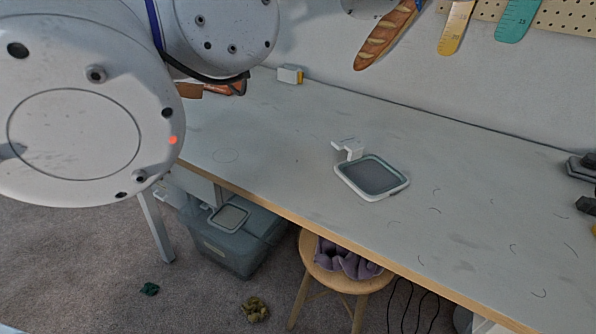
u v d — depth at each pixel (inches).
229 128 31.07
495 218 23.06
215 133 30.08
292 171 25.97
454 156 29.86
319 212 22.21
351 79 41.46
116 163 5.80
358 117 35.27
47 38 4.26
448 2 30.46
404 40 35.32
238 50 10.10
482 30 30.95
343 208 22.73
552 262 20.02
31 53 4.22
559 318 16.86
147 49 5.68
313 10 39.04
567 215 23.95
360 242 20.21
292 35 42.54
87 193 5.87
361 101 39.06
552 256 20.44
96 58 4.64
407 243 20.43
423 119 36.10
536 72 30.53
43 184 5.35
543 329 16.28
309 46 42.08
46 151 5.06
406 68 36.90
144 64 5.16
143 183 6.38
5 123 4.54
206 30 9.48
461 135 33.52
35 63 4.30
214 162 26.20
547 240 21.60
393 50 36.56
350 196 23.89
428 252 19.94
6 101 4.39
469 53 32.62
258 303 44.95
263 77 43.42
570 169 28.43
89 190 5.85
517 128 34.12
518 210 24.00
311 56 42.76
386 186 25.11
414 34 34.44
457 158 29.60
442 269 18.94
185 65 11.07
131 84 5.10
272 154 27.83
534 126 33.15
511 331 17.57
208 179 25.76
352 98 39.63
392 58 37.12
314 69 43.63
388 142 31.12
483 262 19.61
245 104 35.87
